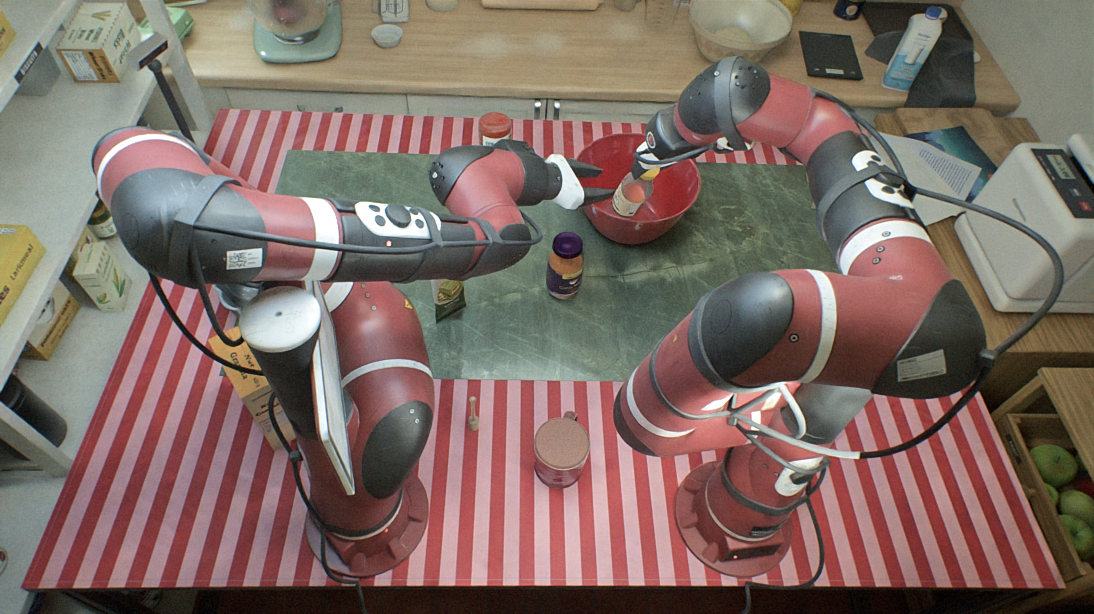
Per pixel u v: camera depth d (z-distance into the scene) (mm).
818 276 614
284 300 737
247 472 1253
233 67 1911
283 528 1197
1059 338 1527
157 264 631
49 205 1385
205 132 1971
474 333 1453
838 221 755
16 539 1297
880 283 621
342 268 738
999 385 1632
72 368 1510
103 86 1606
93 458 1254
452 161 960
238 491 1231
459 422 1332
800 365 602
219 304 1464
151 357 1381
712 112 885
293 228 690
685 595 2026
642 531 1226
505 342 1443
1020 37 2019
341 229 728
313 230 705
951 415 637
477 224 875
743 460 1060
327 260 724
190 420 1306
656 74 1993
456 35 2055
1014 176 1487
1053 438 1671
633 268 1579
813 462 953
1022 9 2014
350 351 979
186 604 1854
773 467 987
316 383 738
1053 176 1417
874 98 1986
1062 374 1465
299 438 894
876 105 2003
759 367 618
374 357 962
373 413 928
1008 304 1519
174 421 1304
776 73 2025
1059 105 1872
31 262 1280
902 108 1948
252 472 1253
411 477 1247
